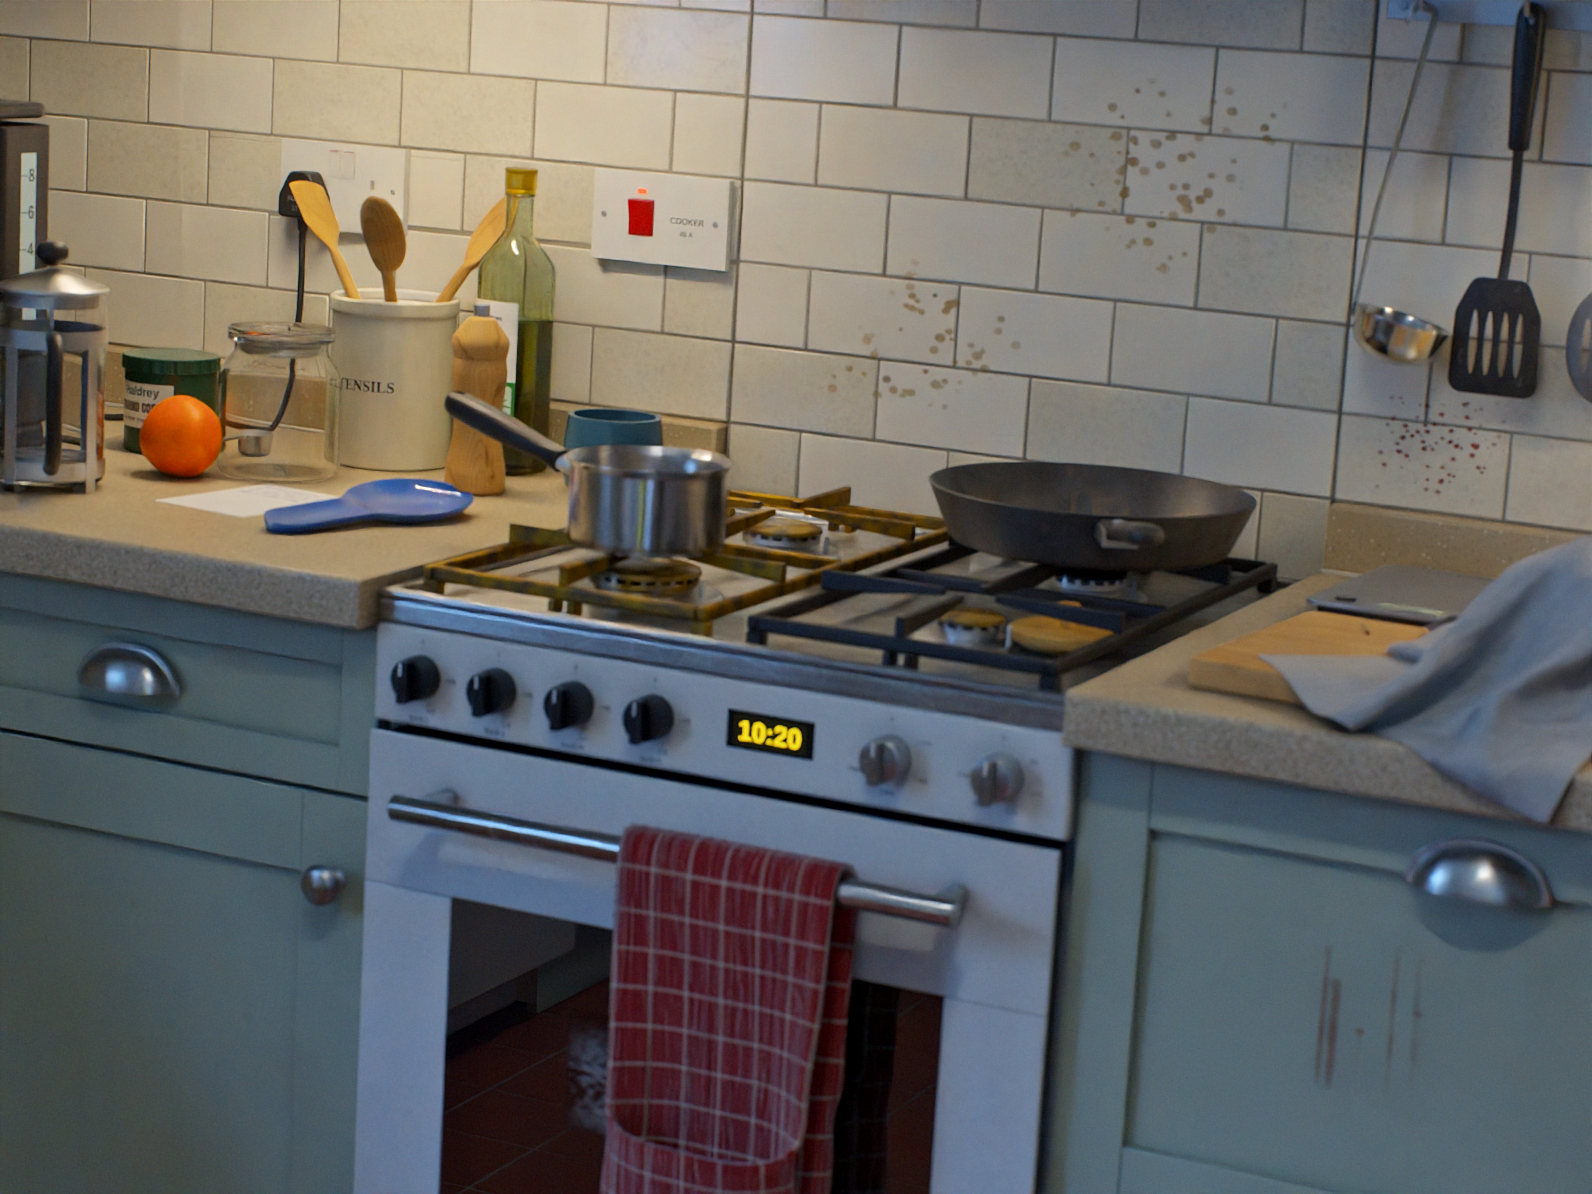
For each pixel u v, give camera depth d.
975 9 3.040
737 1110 2.527
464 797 2.663
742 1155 2.532
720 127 3.169
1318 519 2.971
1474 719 2.297
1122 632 2.581
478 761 2.653
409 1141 2.736
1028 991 2.473
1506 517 2.897
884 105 3.093
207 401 3.211
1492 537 2.883
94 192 3.497
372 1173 2.757
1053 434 3.068
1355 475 2.950
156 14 3.428
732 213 3.176
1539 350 2.825
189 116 3.429
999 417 3.089
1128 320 3.021
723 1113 2.533
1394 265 2.907
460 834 2.670
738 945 2.494
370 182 3.335
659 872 2.513
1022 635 2.604
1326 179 2.922
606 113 3.219
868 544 3.052
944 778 2.486
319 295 3.394
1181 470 3.022
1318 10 2.903
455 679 2.660
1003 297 3.070
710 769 2.571
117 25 3.451
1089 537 2.729
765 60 3.138
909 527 2.929
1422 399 2.914
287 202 3.353
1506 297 2.827
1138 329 3.018
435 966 2.699
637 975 2.533
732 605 2.620
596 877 2.621
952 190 3.076
